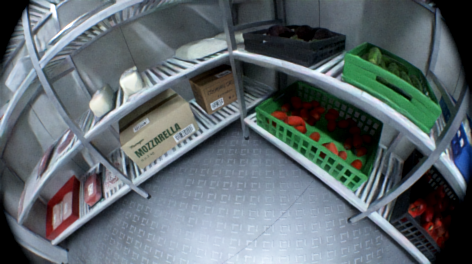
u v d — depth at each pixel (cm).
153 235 64.1
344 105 71.2
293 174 79.0
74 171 71.7
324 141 64.7
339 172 48.3
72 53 41.6
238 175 85.3
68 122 34.0
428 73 17.0
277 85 104.7
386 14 23.4
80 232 59.1
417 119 15.4
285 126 62.9
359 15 35.2
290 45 38.5
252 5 78.7
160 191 84.5
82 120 55.1
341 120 66.5
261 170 84.9
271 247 54.4
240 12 90.7
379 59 23.4
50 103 43.3
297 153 65.8
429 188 23.8
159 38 77.2
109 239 59.7
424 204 18.6
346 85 30.5
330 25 51.1
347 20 42.0
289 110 82.4
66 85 48.9
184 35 86.2
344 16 41.8
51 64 26.4
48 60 18.1
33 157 37.8
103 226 66.2
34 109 33.1
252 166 87.9
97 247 53.5
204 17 86.1
